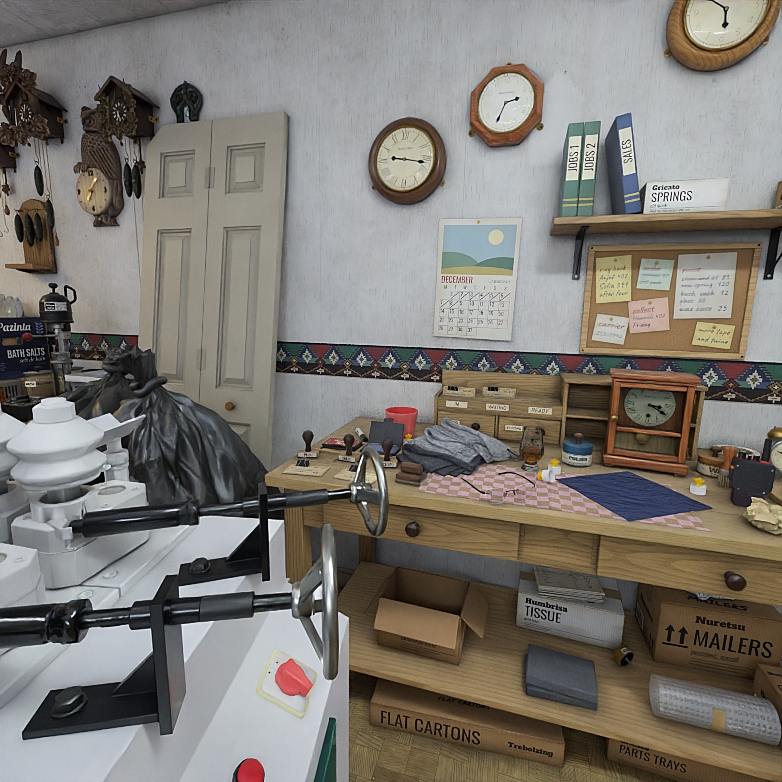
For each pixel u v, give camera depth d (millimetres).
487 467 1182
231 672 531
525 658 1227
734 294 1303
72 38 1821
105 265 1959
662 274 1346
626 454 1186
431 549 1727
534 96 1333
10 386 1885
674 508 950
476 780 1109
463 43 1411
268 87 1617
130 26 1737
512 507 947
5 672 392
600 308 1411
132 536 583
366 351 1673
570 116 1359
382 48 1483
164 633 351
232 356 1654
